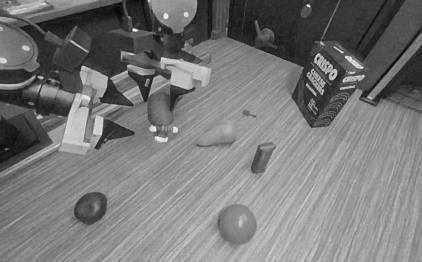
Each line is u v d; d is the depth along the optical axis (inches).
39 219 16.78
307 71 23.51
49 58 67.87
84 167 20.17
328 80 20.04
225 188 18.79
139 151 21.55
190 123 24.38
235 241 14.00
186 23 10.55
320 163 20.68
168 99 15.96
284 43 41.76
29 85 10.03
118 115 25.24
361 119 25.07
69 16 47.61
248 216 14.32
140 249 15.36
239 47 37.77
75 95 11.26
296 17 37.22
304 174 19.81
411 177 19.66
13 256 14.96
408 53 22.11
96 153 21.33
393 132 23.63
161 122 14.52
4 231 16.12
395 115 25.60
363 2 29.54
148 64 13.51
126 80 28.57
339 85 18.86
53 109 11.03
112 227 16.40
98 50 78.19
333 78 19.34
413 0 42.57
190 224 16.62
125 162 20.61
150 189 18.66
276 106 26.58
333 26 33.90
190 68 13.48
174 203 17.79
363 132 23.60
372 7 29.16
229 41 39.44
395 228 16.49
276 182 19.22
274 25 41.08
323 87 20.87
